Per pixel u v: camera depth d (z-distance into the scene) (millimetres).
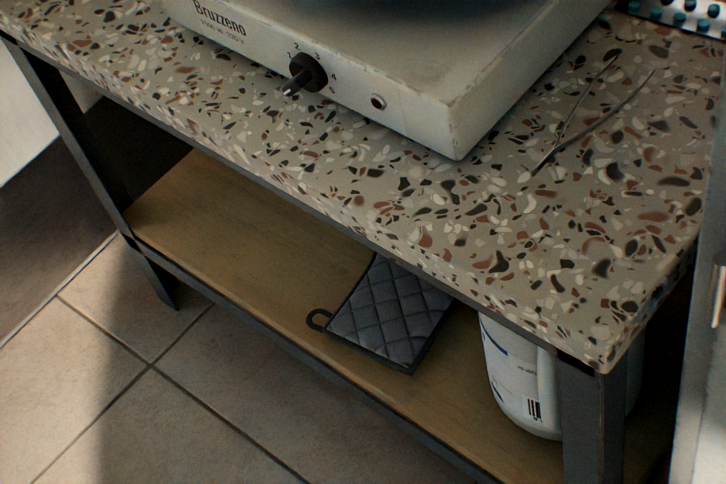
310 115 737
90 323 1293
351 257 1073
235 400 1190
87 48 823
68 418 1214
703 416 570
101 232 1336
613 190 650
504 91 670
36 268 1272
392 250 680
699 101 683
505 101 677
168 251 1121
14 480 1177
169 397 1208
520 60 667
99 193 1119
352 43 676
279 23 701
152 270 1211
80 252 1321
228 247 1110
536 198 657
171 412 1195
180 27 820
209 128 747
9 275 1242
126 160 1318
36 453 1193
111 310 1300
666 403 917
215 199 1155
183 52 801
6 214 1200
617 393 680
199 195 1163
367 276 1025
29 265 1261
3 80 1123
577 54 728
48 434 1206
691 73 699
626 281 608
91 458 1177
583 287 611
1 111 1137
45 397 1238
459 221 656
